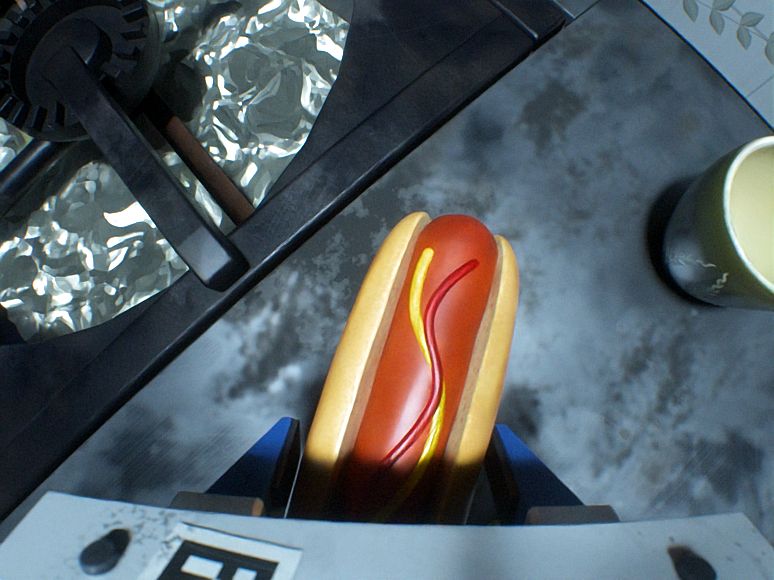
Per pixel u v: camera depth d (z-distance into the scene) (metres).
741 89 0.299
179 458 0.270
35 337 0.441
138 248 0.451
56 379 0.281
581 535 0.070
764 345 0.262
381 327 0.118
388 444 0.110
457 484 0.109
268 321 0.279
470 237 0.119
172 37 0.484
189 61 0.477
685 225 0.217
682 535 0.069
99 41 0.351
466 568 0.064
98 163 0.469
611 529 0.071
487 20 0.301
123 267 0.448
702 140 0.282
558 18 0.296
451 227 0.120
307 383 0.273
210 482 0.268
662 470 0.256
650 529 0.071
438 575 0.063
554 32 0.302
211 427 0.272
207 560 0.063
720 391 0.260
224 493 0.097
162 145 0.467
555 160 0.285
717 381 0.261
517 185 0.283
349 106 0.296
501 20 0.297
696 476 0.254
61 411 0.275
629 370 0.265
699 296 0.237
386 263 0.119
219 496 0.092
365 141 0.289
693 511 0.251
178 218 0.258
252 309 0.281
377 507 0.106
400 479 0.108
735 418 0.257
